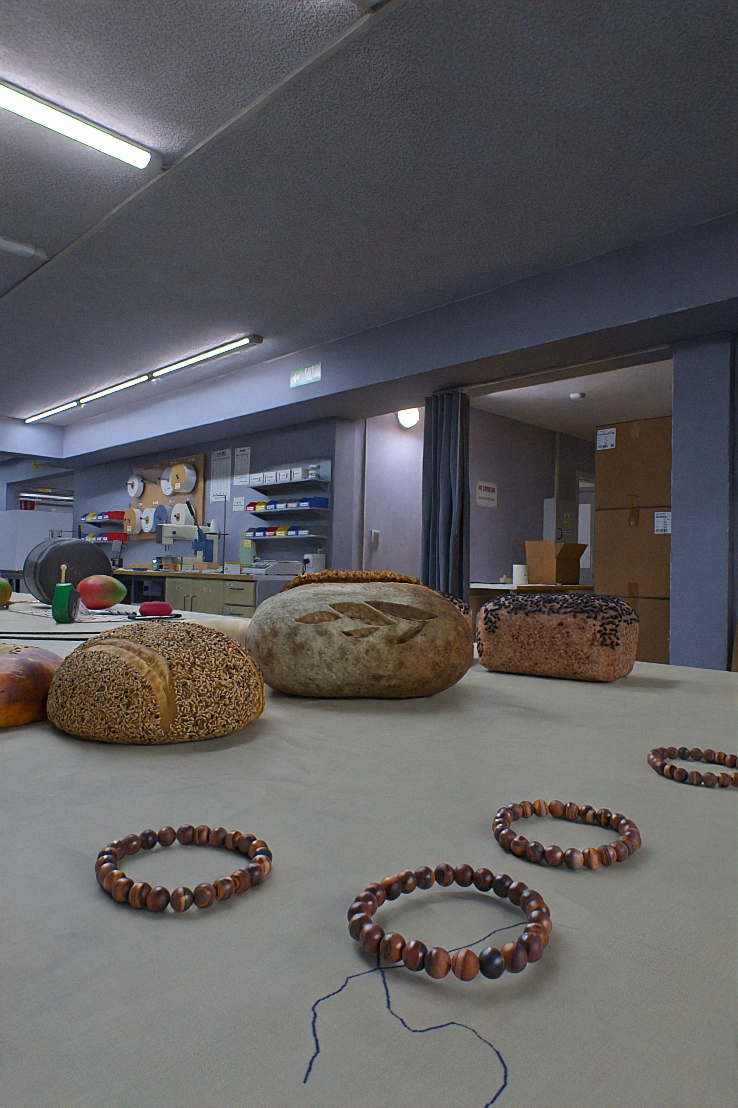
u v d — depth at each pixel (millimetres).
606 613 768
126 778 389
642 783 403
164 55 1939
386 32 1837
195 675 469
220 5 1762
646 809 358
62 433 7194
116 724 451
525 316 3331
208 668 479
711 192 2562
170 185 2602
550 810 343
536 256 3111
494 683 757
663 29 1805
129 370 5092
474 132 2246
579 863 281
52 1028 180
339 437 4916
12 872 269
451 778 405
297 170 2484
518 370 3701
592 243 2977
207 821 327
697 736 527
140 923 234
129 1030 180
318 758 441
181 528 5522
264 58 1942
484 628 839
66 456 7132
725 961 217
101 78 2037
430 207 2714
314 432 5053
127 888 246
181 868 276
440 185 2558
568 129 2219
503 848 304
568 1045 177
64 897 250
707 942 229
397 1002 194
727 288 2694
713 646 3025
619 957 219
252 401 4876
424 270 3283
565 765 438
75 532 7940
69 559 1773
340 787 383
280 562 4660
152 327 4159
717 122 2168
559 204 2670
